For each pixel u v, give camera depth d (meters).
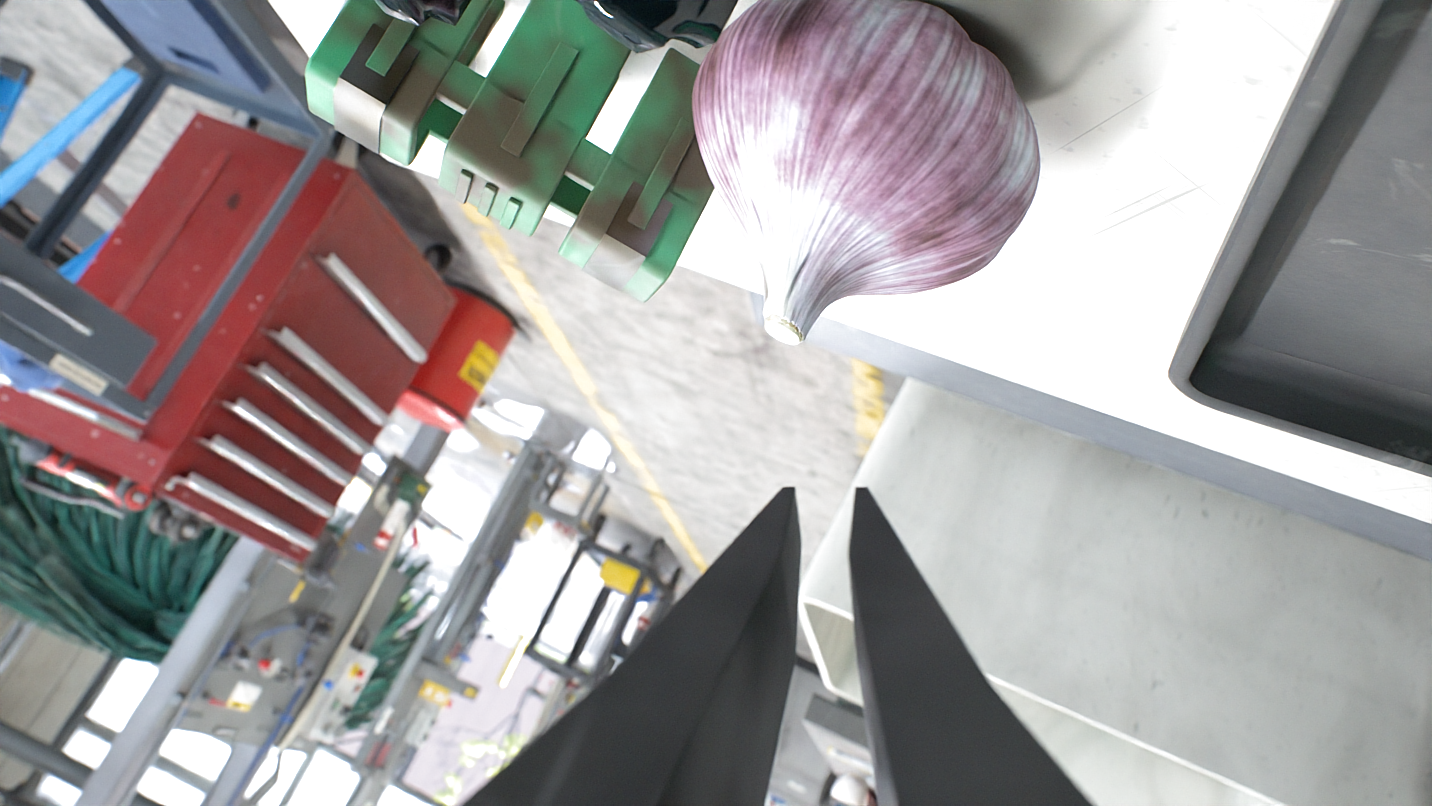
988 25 0.186
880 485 0.991
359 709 6.566
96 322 2.087
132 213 2.782
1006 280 0.256
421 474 4.865
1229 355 0.233
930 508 0.976
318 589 4.462
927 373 0.911
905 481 0.989
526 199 0.220
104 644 6.198
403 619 6.452
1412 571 0.915
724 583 0.116
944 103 0.172
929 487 0.984
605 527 6.857
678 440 4.251
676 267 2.767
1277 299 0.213
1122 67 0.182
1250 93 0.176
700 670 0.103
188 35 2.278
